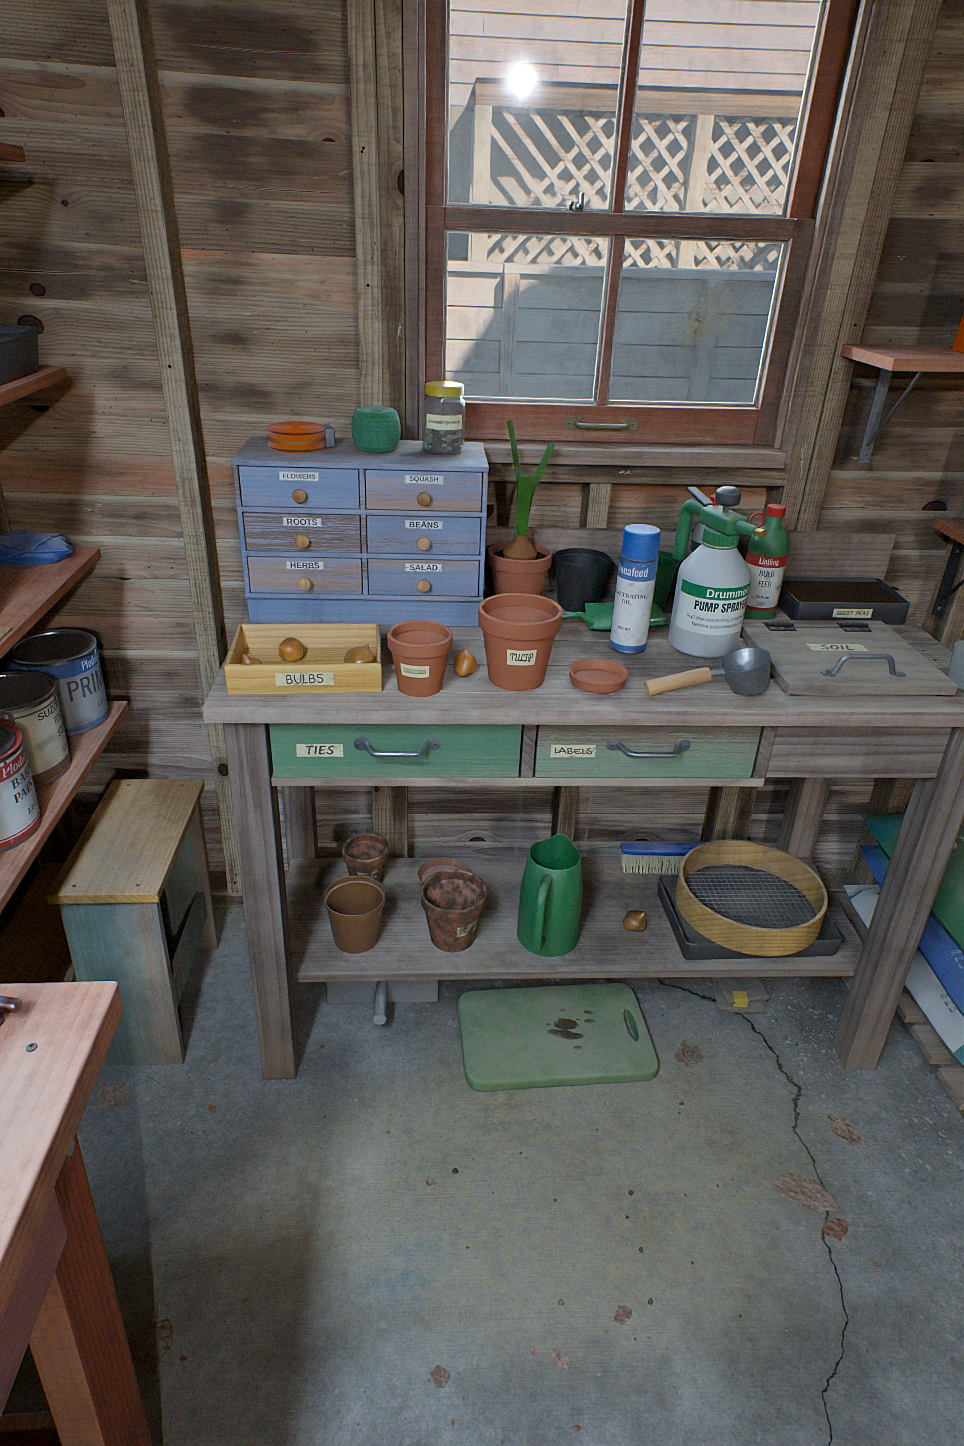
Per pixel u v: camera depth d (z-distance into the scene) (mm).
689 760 1499
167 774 2158
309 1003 1979
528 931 1817
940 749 1515
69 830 2156
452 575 1611
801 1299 1477
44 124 1534
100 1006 789
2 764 1371
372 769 1474
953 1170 1691
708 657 1581
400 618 1657
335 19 1487
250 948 1632
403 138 1511
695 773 1512
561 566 1718
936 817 1571
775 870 2009
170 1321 1414
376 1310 1435
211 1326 1409
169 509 1850
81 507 1840
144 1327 1404
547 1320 1431
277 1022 1725
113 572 1912
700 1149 1702
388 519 1555
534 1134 1715
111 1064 1816
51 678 1603
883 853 2132
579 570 1701
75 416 1755
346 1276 1478
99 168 1569
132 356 1713
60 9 1467
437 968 1790
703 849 1997
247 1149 1668
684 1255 1528
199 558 1809
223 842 2149
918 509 1942
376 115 1473
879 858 2132
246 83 1520
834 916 1975
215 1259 1496
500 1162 1662
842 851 2382
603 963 1819
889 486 1911
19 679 1598
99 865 1662
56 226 1606
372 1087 1793
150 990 1727
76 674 1697
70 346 1699
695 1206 1604
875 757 1516
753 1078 1848
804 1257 1536
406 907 1947
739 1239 1556
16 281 1644
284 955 1646
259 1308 1433
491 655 1429
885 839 2032
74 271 1639
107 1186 1601
